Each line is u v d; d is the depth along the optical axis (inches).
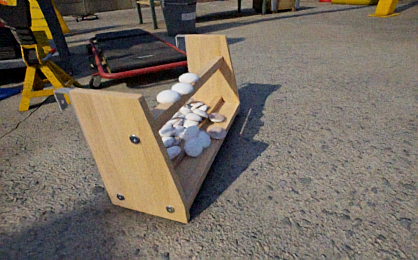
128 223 17.11
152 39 55.08
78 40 81.25
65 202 18.99
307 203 17.94
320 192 18.80
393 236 15.39
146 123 13.08
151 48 47.18
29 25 32.45
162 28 94.44
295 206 17.75
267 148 23.97
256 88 37.59
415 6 111.42
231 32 80.28
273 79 40.62
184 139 21.46
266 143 24.71
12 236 16.74
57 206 18.70
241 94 35.87
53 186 20.65
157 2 89.34
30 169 22.79
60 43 44.87
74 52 65.51
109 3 179.23
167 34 82.44
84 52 64.78
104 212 18.04
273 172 20.95
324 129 26.53
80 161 23.53
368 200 17.89
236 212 17.50
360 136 25.08
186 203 16.25
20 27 32.23
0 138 27.99
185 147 20.27
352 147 23.53
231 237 15.83
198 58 28.18
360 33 70.21
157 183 15.57
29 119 31.88
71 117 31.79
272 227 16.33
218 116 25.72
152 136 13.47
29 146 26.23
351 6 135.80
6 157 24.68
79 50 67.35
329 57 50.14
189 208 16.91
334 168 21.08
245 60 51.23
